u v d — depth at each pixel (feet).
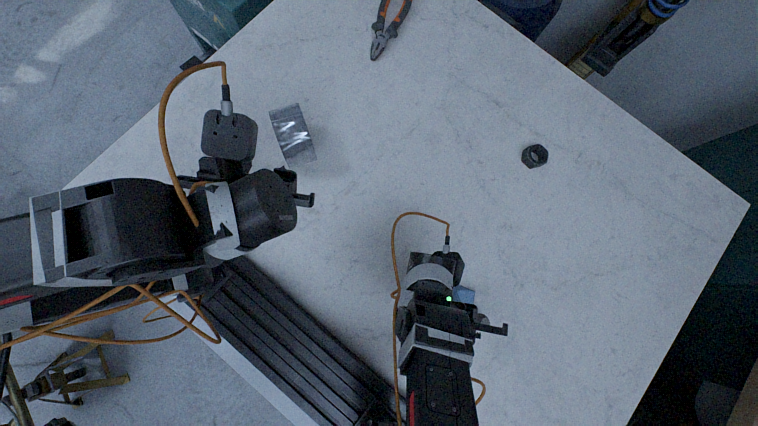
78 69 5.073
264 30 2.348
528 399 1.979
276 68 2.296
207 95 2.223
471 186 2.221
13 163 4.730
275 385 1.784
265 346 1.817
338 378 1.809
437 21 2.459
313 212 2.115
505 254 2.144
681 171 2.349
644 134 2.388
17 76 4.987
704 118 3.991
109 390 4.249
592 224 2.225
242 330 1.825
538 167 2.281
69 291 1.118
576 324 2.086
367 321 2.005
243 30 2.337
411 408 0.909
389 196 2.169
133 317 4.437
